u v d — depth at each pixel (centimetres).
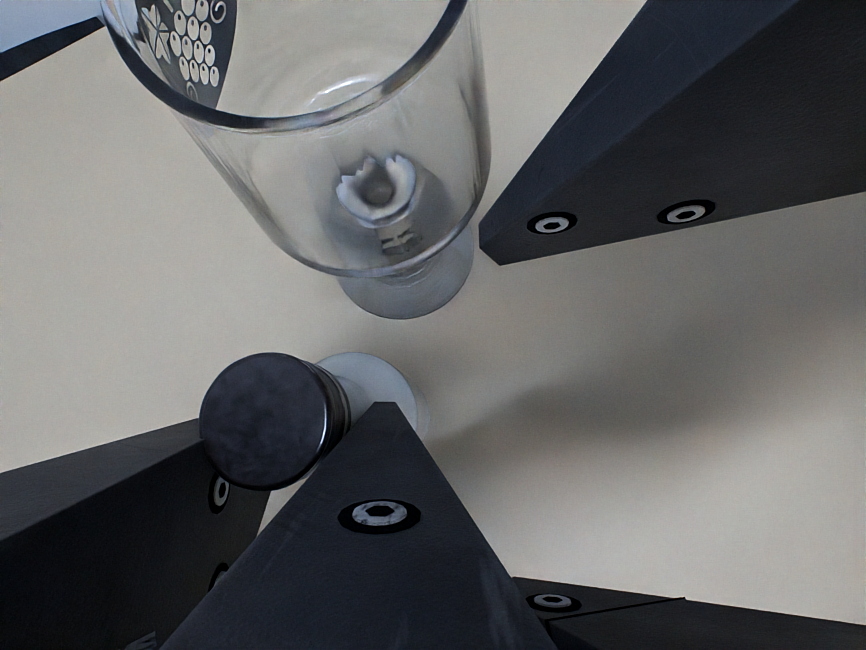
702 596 18.5
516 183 8.3
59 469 6.5
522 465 19.8
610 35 22.2
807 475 18.9
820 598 18.2
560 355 20.3
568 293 20.6
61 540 5.1
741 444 19.2
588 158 6.6
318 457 7.9
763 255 20.2
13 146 23.8
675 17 5.5
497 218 8.8
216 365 21.4
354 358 13.9
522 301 20.7
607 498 19.3
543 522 19.4
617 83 6.2
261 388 8.1
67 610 5.2
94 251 22.7
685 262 20.4
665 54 5.6
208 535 8.2
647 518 19.1
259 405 8.1
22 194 23.4
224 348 21.5
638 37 6.0
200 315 21.8
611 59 6.4
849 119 5.8
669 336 20.0
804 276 20.0
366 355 14.2
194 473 7.8
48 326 22.3
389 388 13.3
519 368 20.3
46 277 22.7
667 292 20.3
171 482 7.1
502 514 19.5
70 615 5.3
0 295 22.7
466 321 20.8
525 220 8.3
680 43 5.4
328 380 8.9
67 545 5.2
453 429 20.2
